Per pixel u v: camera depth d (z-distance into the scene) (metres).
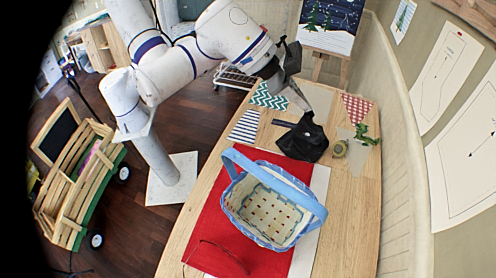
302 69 2.032
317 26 1.186
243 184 0.450
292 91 0.458
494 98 0.210
